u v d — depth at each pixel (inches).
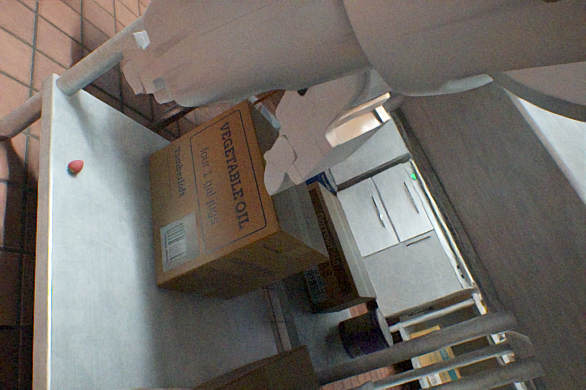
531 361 34.73
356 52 2.81
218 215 28.74
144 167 34.28
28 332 26.94
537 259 18.14
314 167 4.88
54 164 25.13
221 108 84.14
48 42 42.03
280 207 27.78
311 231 32.53
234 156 30.31
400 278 120.25
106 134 31.38
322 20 2.74
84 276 23.52
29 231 30.43
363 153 139.37
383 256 124.77
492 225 25.82
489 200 22.98
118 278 25.95
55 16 45.07
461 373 121.26
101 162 29.39
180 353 28.20
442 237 120.61
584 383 20.09
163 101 6.04
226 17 3.14
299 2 2.77
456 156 27.31
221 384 22.34
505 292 34.83
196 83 3.92
